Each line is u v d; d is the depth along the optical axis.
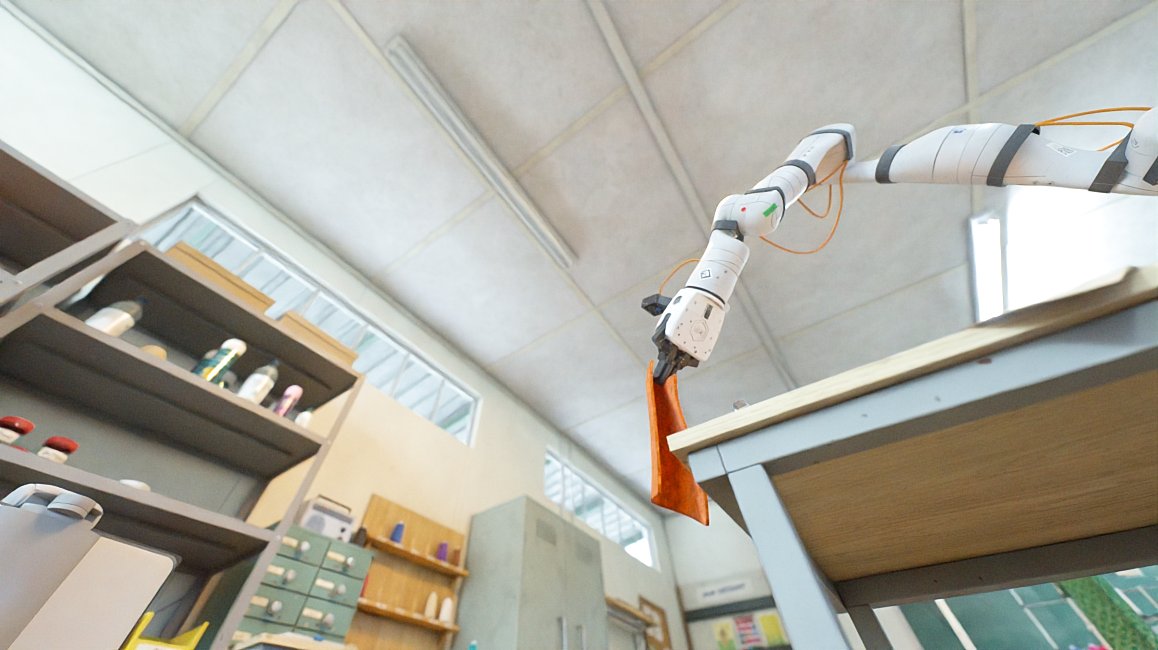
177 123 2.247
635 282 2.953
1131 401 0.367
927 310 3.176
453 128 2.192
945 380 0.330
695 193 2.525
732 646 4.176
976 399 0.313
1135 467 0.436
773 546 0.325
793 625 0.291
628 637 3.559
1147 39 2.093
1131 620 1.242
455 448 2.855
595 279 2.929
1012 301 3.134
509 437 3.432
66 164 1.813
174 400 1.483
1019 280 3.011
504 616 2.099
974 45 2.081
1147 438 0.403
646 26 1.989
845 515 0.507
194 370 1.563
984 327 0.328
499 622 2.096
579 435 4.207
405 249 2.745
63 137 1.853
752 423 0.385
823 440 0.352
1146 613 3.021
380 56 2.044
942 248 2.826
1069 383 0.301
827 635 0.279
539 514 2.558
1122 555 0.519
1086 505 0.488
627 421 4.062
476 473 2.914
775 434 0.377
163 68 2.089
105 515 1.243
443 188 2.476
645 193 2.517
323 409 2.200
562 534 2.662
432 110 2.130
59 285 1.243
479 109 2.202
